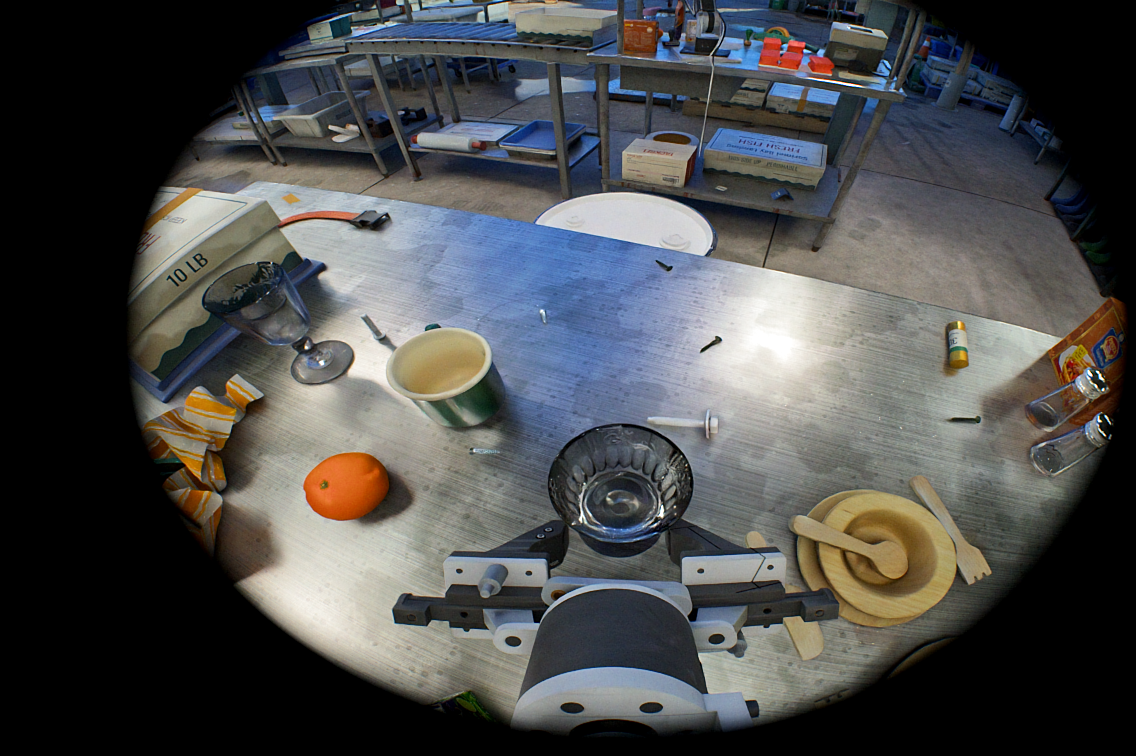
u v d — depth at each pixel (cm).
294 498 35.1
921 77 437.5
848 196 239.7
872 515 32.7
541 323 50.9
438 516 34.8
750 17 800.1
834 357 47.7
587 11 170.9
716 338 48.7
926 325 51.5
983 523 34.0
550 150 208.4
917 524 31.5
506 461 38.6
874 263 194.9
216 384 43.5
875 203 235.3
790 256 197.0
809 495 36.6
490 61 391.7
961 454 39.0
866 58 143.8
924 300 177.5
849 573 29.2
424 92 379.2
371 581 30.7
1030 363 47.2
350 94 201.3
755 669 26.9
